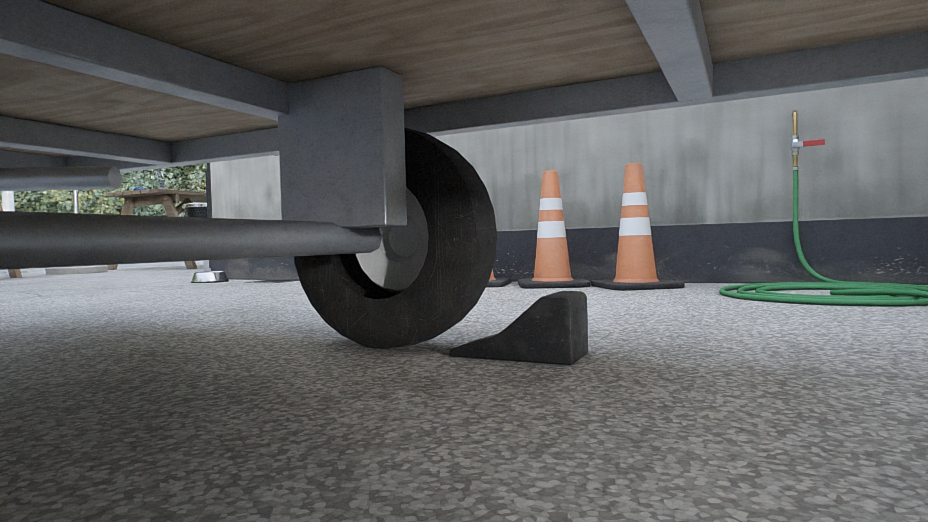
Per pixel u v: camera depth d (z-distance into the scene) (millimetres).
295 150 906
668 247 2316
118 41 666
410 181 947
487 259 941
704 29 702
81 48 629
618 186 2398
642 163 2353
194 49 750
